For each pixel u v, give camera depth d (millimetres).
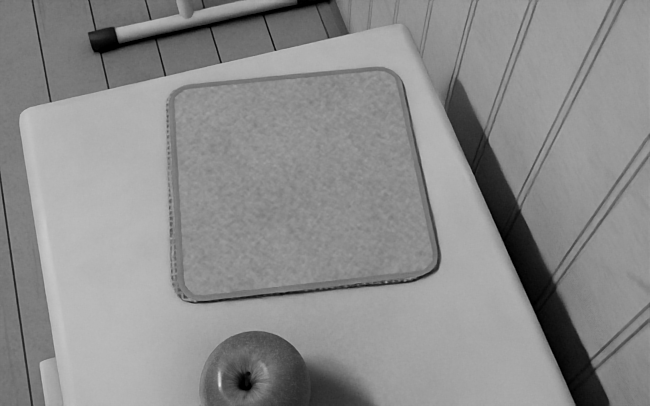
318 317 640
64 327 633
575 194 643
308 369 621
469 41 778
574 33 580
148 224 675
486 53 745
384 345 631
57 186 690
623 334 625
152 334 632
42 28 1247
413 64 756
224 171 695
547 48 626
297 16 1267
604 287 636
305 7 1275
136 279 652
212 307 643
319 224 673
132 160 703
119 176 696
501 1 685
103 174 696
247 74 747
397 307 645
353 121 721
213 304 644
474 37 764
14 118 1171
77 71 1211
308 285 648
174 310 641
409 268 656
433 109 733
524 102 692
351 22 1217
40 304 1042
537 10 626
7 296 1046
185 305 643
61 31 1245
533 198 726
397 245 666
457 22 796
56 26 1250
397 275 653
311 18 1265
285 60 755
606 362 666
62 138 712
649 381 604
